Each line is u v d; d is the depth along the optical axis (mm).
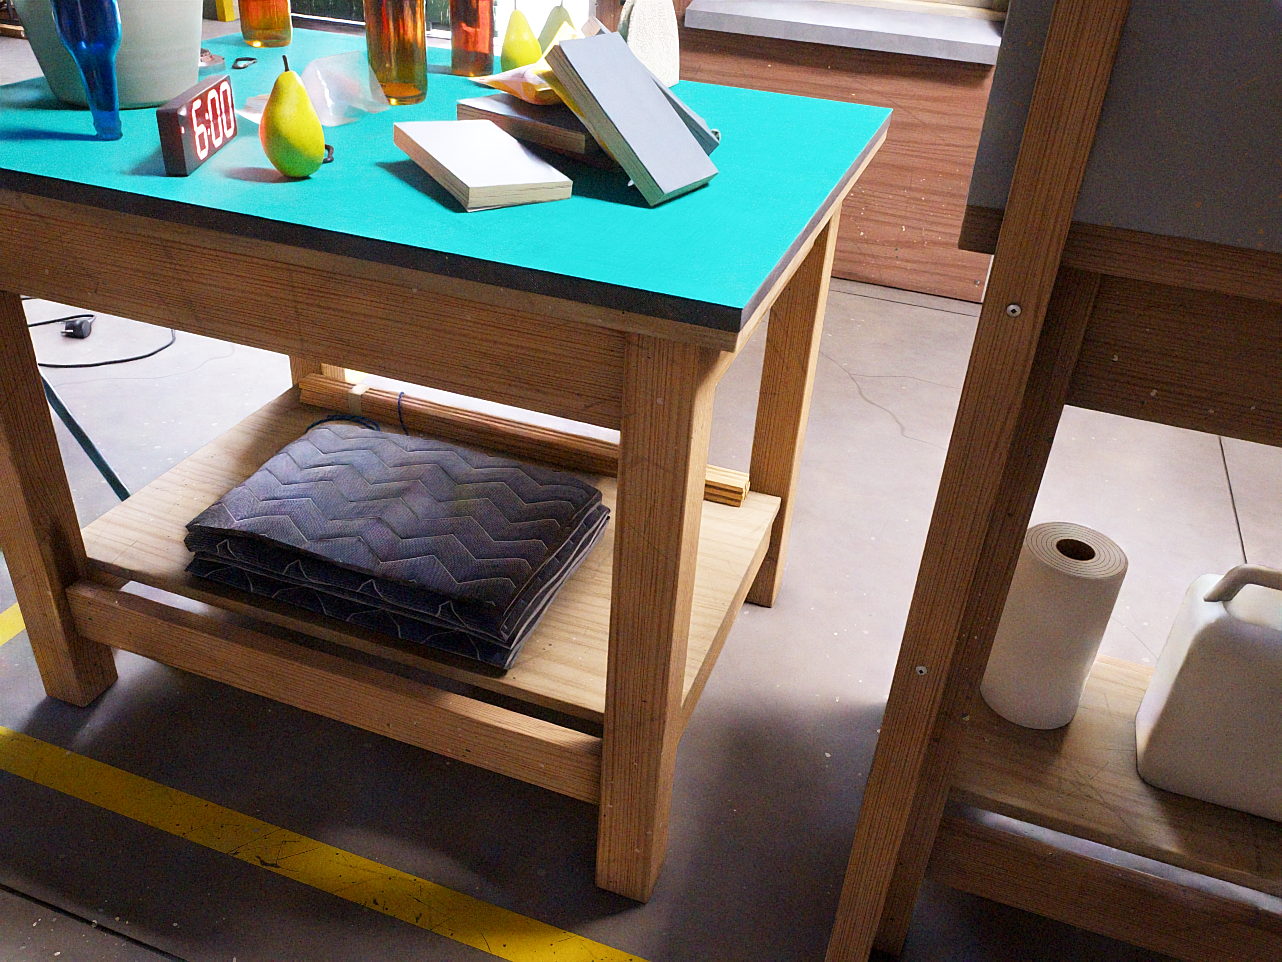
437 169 1043
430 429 1818
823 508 2105
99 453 1846
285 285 1074
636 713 1165
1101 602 1202
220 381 2406
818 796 1481
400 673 1640
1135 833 1173
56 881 1297
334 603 1373
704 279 899
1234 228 732
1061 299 850
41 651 1505
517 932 1275
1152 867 1410
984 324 789
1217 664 1125
